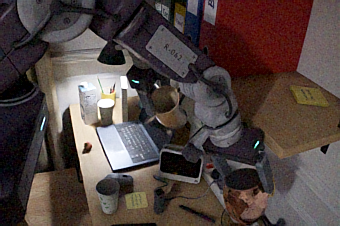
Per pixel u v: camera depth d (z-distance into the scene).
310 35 0.730
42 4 0.294
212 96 0.445
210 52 0.677
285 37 0.720
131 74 0.623
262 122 0.552
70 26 0.318
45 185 1.423
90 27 0.342
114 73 1.593
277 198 0.943
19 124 0.615
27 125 0.615
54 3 0.289
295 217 0.864
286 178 0.899
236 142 0.506
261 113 0.581
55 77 1.483
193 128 1.230
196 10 0.709
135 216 0.970
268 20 0.674
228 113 0.467
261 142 0.515
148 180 1.125
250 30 0.669
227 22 0.636
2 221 0.446
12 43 0.310
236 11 0.630
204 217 0.972
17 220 0.476
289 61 0.768
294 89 0.669
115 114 1.515
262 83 0.706
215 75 0.436
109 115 1.398
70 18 0.312
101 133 1.343
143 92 0.656
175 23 0.921
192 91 0.450
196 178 1.113
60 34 0.318
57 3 0.290
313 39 0.722
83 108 1.366
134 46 0.369
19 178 0.491
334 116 0.590
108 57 1.248
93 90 1.342
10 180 0.470
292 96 0.657
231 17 0.633
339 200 0.685
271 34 0.698
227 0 0.608
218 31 0.639
